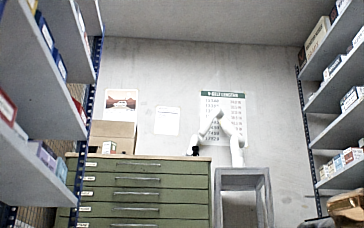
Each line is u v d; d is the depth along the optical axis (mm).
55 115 1419
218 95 3305
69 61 1624
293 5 3111
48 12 1330
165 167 2276
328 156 3116
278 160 3061
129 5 3123
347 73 2605
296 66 3530
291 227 2812
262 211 2693
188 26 3374
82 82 1793
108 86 3254
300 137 3178
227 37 3521
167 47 3508
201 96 3285
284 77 3459
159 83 3313
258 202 2725
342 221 1292
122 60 3395
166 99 3242
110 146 2367
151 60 3422
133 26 3378
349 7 2480
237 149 2666
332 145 2970
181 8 3153
